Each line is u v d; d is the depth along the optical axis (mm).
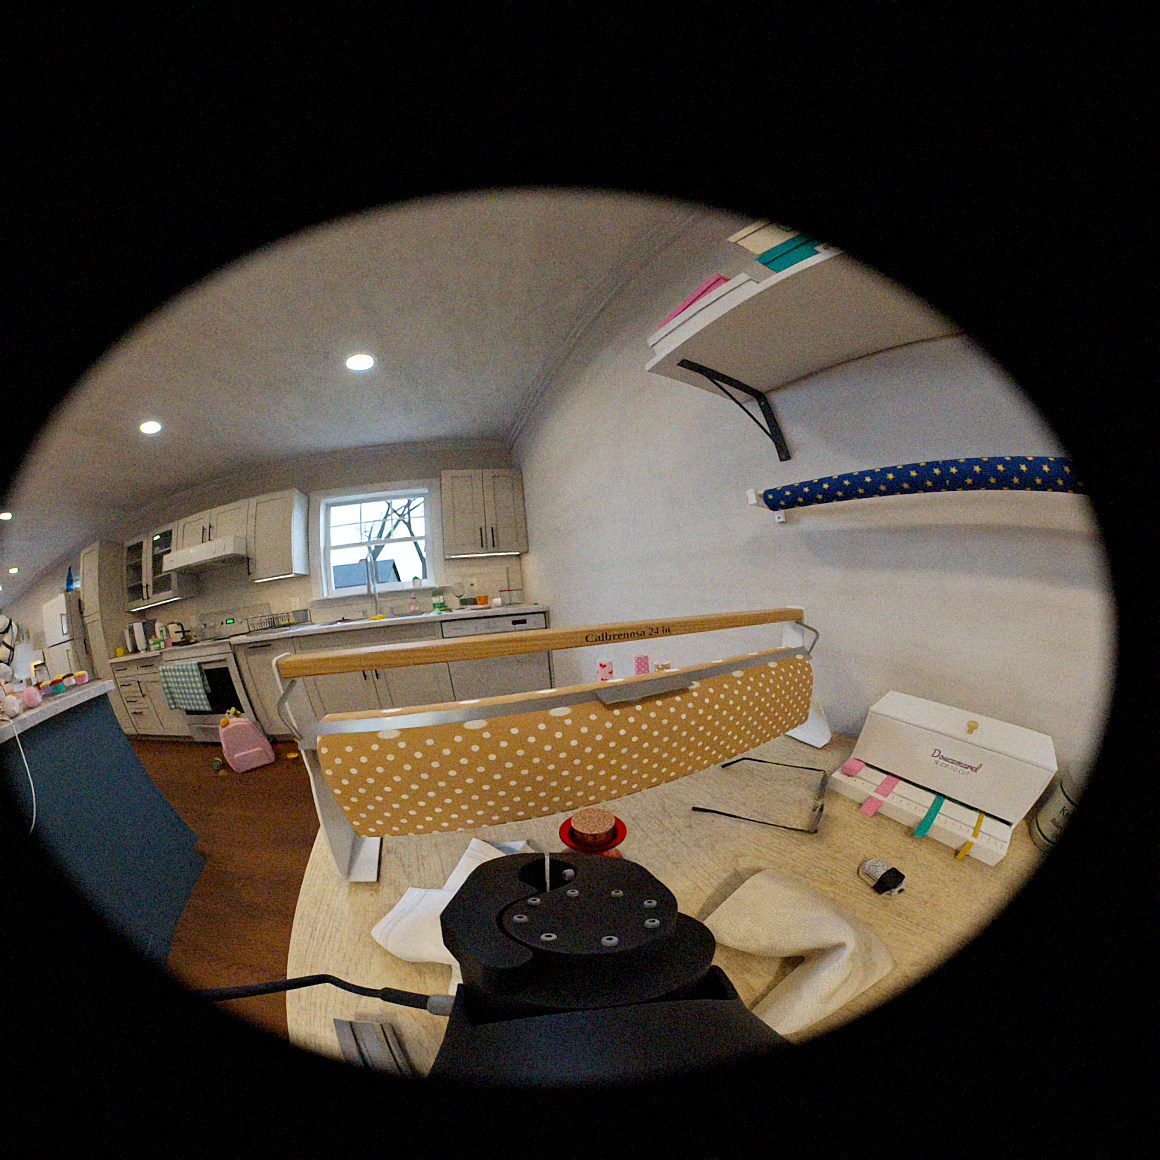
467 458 2127
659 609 911
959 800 99
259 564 1595
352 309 363
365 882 185
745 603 605
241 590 1796
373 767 223
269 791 1057
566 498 1387
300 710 247
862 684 362
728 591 645
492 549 2062
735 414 442
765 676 350
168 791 741
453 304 492
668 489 742
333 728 234
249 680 1459
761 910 101
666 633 327
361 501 2073
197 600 1650
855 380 166
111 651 959
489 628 1830
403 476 2022
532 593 2228
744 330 171
